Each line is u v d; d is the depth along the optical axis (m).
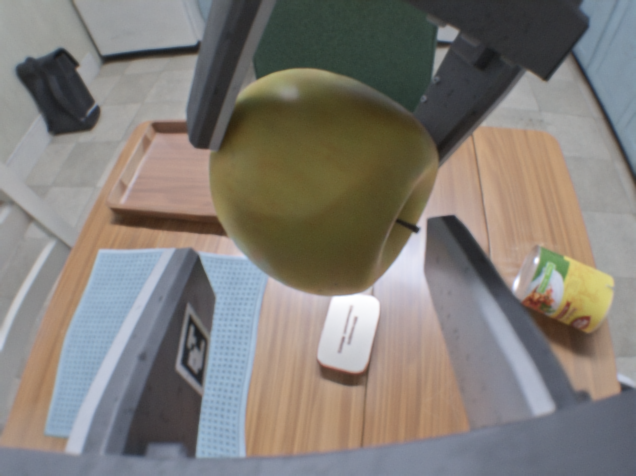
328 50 0.792
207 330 0.093
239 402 0.411
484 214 0.528
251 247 0.115
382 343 0.440
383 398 0.406
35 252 1.463
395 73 0.823
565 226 0.507
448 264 0.080
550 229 0.506
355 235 0.099
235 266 0.508
